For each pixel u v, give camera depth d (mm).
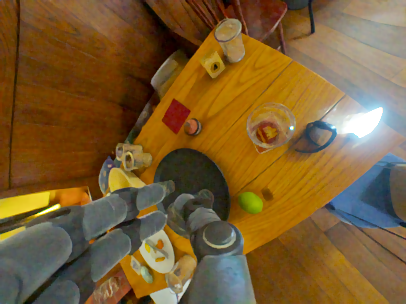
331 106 275
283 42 799
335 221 752
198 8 523
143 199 95
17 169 651
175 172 478
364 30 696
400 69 617
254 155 356
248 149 365
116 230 82
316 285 758
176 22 751
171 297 653
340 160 262
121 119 985
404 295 583
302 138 303
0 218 825
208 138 426
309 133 296
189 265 437
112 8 482
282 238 904
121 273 1157
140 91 922
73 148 852
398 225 503
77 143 850
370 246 644
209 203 99
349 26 735
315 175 285
